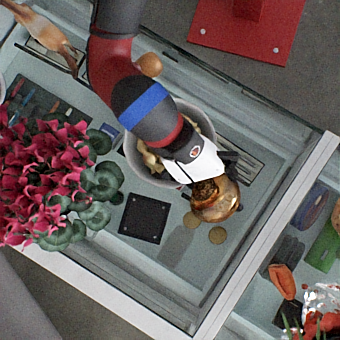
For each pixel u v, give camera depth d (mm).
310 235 1815
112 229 1860
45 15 1869
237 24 2409
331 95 2372
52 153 1123
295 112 2377
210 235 1775
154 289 1878
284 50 2387
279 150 1784
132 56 1960
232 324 1869
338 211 1320
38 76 1916
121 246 1913
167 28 2442
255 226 1750
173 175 1258
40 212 1095
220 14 2418
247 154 1826
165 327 1406
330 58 2384
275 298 1807
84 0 2476
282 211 1407
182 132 1132
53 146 1138
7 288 1973
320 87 2378
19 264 2409
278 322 1782
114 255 1903
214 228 1775
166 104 1076
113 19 1092
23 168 1130
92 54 1136
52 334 1997
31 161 1127
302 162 1518
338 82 2374
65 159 1116
